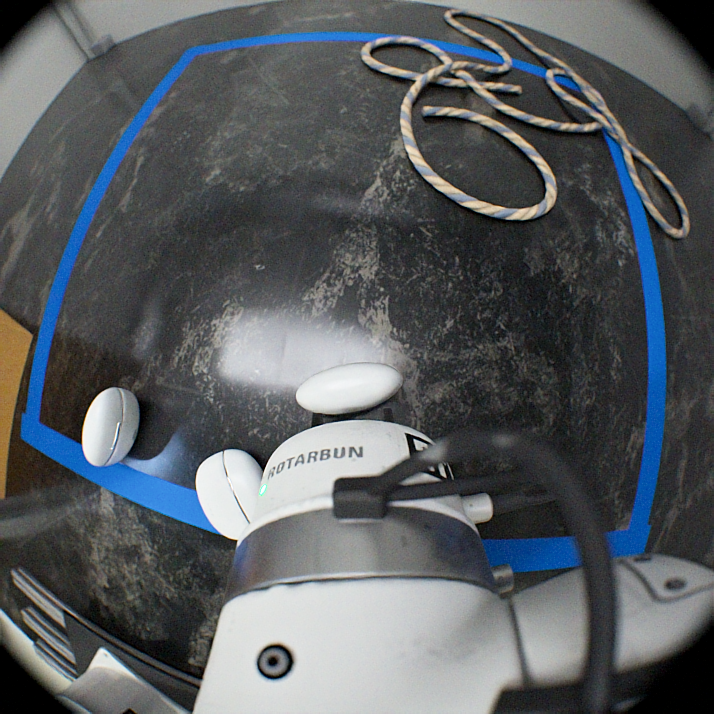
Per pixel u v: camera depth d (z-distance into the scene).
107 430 0.178
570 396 0.210
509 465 0.204
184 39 0.335
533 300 0.225
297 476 0.103
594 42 0.281
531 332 0.221
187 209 0.254
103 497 0.209
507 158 0.252
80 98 0.331
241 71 0.295
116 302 0.241
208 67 0.304
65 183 0.281
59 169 0.289
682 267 0.225
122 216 0.259
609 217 0.238
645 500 0.187
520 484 0.073
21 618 0.171
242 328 0.230
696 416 0.196
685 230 0.224
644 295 0.222
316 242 0.240
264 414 0.218
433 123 0.262
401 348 0.223
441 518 0.073
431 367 0.219
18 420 0.225
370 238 0.239
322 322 0.228
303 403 0.178
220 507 0.181
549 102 0.270
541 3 0.256
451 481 0.071
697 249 0.229
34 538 0.199
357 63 0.287
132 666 0.150
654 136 0.264
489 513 0.104
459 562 0.062
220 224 0.248
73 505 0.207
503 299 0.226
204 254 0.244
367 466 0.102
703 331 0.211
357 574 0.056
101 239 0.256
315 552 0.062
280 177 0.255
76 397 0.226
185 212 0.253
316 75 0.284
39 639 0.166
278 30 0.316
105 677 0.126
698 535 0.169
